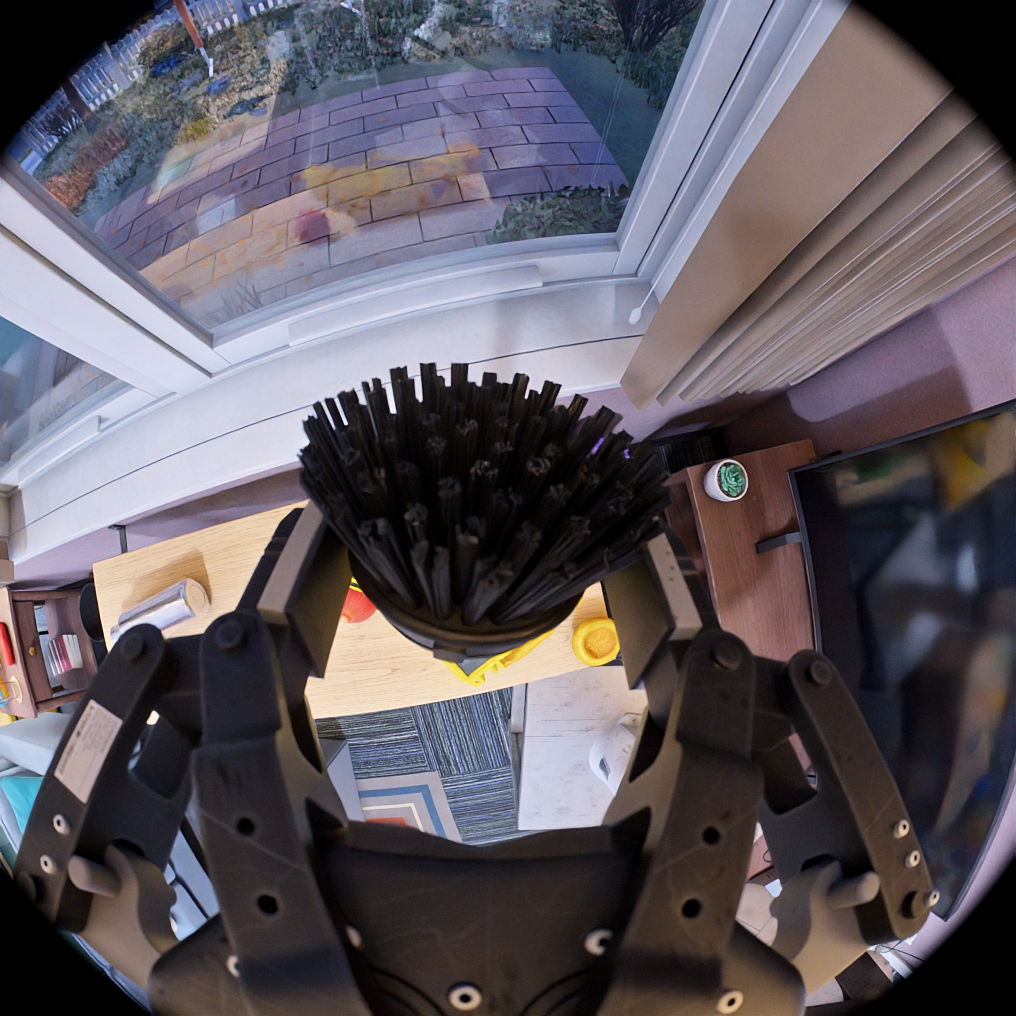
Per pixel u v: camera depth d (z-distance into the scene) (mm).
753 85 168
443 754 1282
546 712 747
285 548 70
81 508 443
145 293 270
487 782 1276
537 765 735
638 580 79
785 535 801
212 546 603
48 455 393
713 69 164
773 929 226
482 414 96
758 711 55
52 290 178
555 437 99
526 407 96
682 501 1033
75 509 442
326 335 465
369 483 60
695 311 257
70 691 1207
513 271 433
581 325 488
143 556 595
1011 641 242
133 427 458
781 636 798
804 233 141
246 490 745
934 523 402
